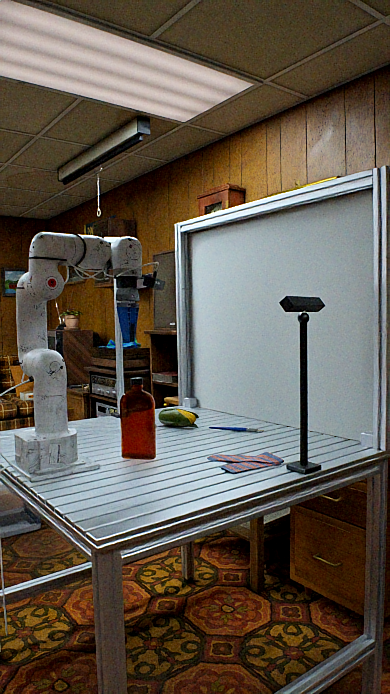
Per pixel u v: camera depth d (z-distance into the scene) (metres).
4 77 2.080
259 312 1.736
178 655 1.642
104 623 0.844
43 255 1.167
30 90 2.243
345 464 1.223
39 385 1.187
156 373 3.111
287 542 2.479
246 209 1.714
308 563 1.871
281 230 1.632
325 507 1.797
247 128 2.754
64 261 1.213
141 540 0.882
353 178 1.354
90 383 3.511
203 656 1.635
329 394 1.512
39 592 1.709
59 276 1.193
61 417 1.208
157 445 1.440
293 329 1.615
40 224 5.142
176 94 2.310
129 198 3.823
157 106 2.440
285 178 2.555
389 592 1.678
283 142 2.550
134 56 1.954
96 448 1.417
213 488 1.066
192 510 0.945
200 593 2.028
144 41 1.839
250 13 1.695
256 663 1.593
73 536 0.945
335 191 1.404
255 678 1.523
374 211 1.308
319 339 1.532
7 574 2.197
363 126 2.171
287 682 1.500
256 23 1.757
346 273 1.439
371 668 1.373
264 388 1.737
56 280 1.183
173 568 2.242
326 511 1.794
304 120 2.432
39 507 1.096
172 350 3.231
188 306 2.058
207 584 2.098
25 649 1.676
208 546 2.457
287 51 1.954
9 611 1.907
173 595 2.016
